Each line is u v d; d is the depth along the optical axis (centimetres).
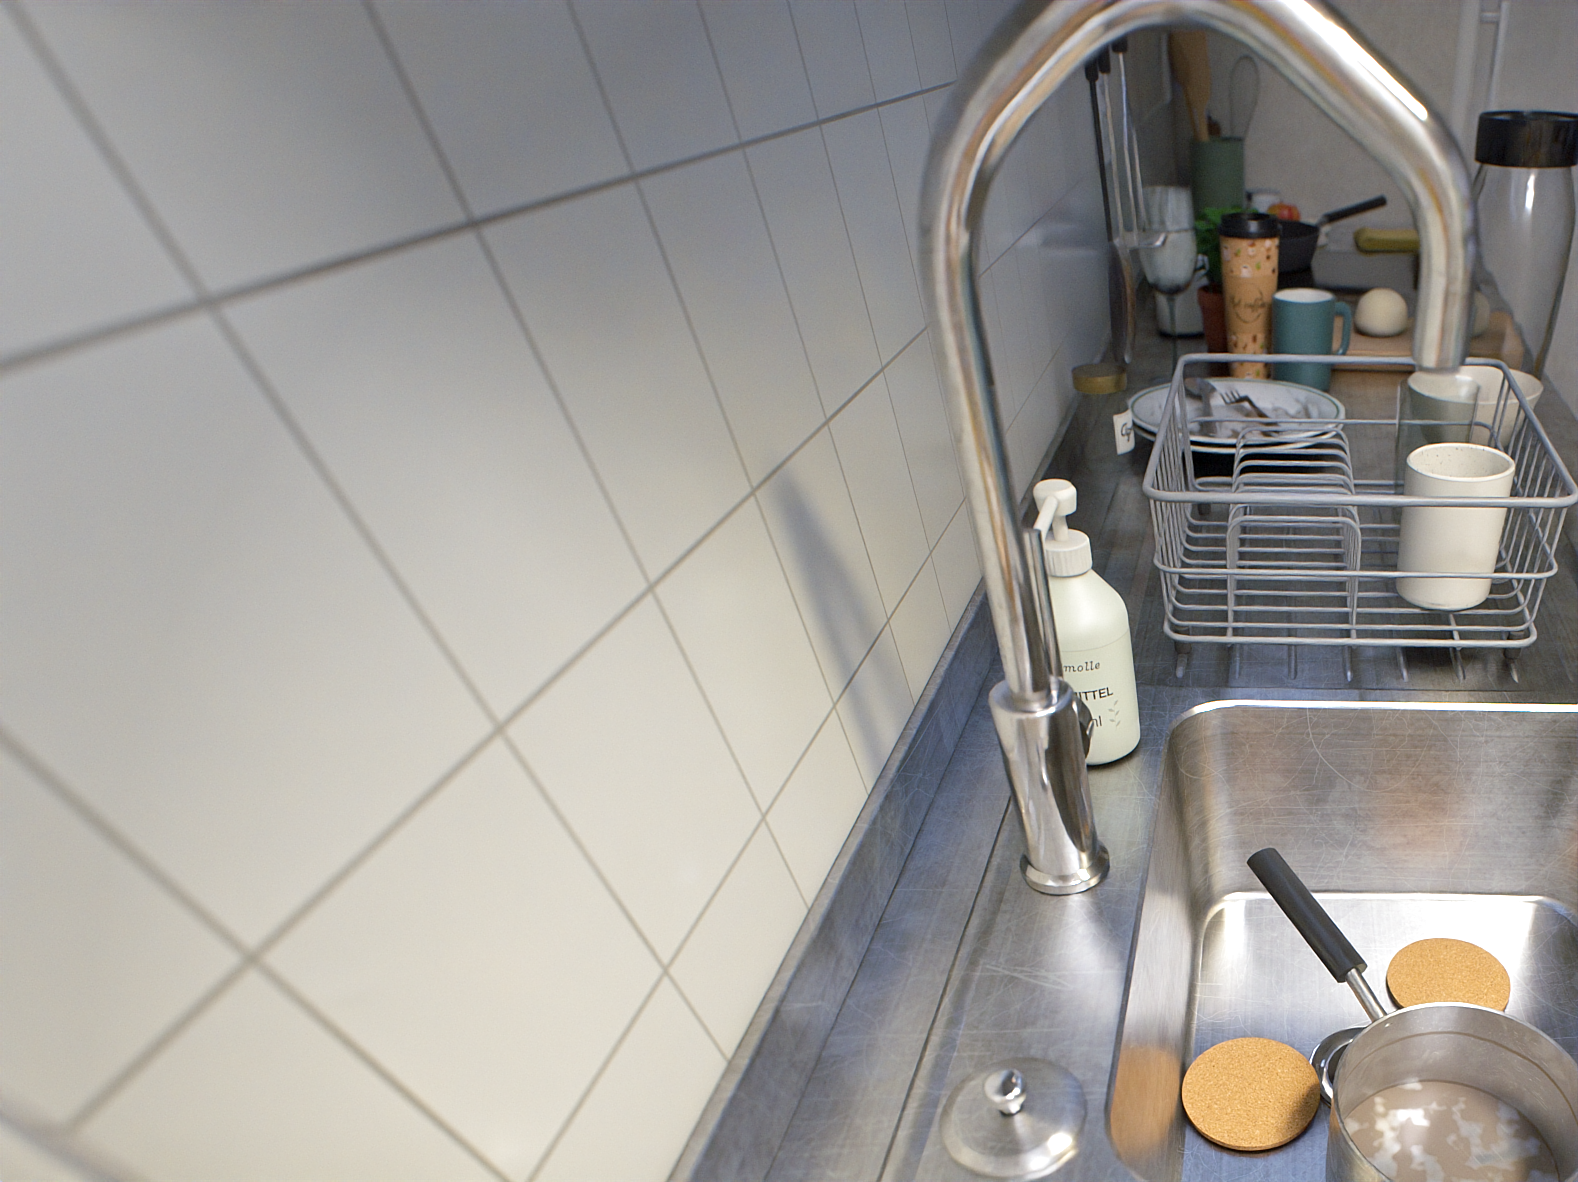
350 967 23.4
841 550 49.0
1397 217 203.2
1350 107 30.6
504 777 27.9
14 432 17.1
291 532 21.9
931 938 51.4
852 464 50.2
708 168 37.5
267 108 21.3
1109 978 49.1
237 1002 20.9
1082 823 51.5
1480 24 227.8
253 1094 21.2
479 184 26.9
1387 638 77.0
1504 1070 63.0
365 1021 23.7
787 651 43.7
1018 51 29.7
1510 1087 63.6
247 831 21.0
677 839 35.8
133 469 18.9
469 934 26.7
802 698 45.1
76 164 17.9
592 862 31.4
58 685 17.8
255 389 21.1
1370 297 130.5
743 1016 40.4
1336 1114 54.2
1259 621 78.8
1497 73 190.3
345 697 23.2
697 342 36.9
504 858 27.9
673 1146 35.8
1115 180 95.1
